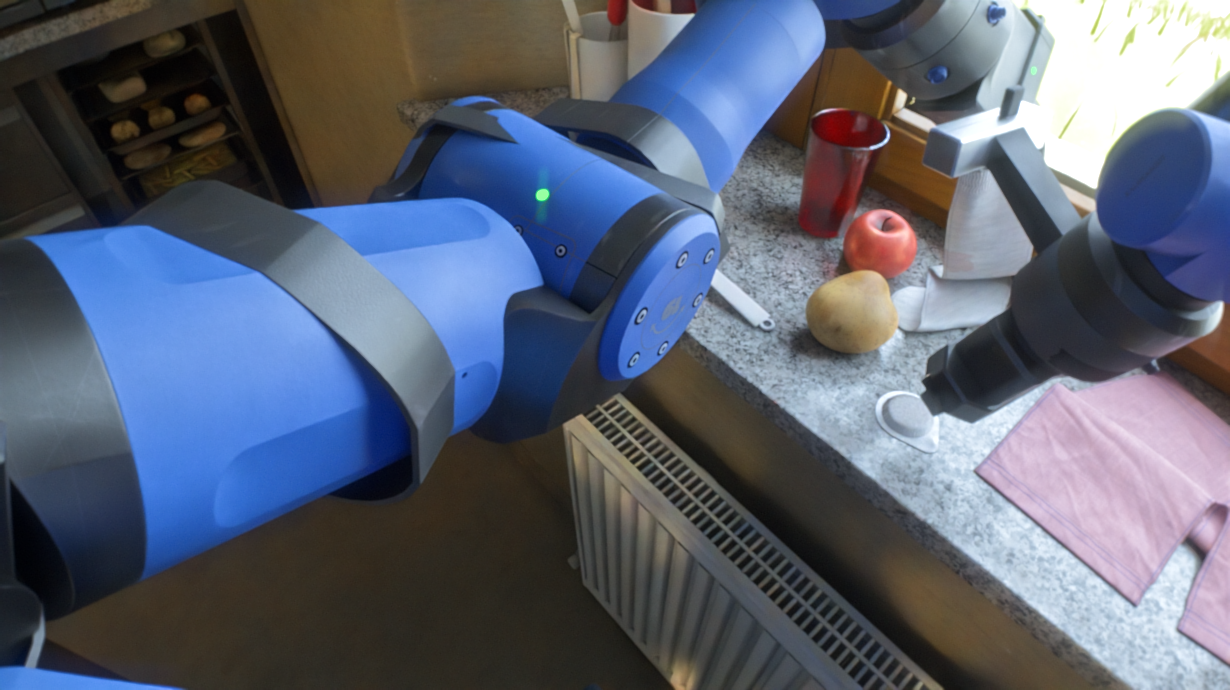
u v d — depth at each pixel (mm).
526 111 908
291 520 1444
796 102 807
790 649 642
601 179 251
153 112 1559
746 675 791
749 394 598
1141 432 546
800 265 693
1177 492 492
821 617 633
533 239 246
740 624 717
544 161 256
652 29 651
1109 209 298
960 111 431
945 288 666
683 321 288
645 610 1020
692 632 871
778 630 645
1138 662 422
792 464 657
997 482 516
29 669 63
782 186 788
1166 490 495
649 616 1004
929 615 602
